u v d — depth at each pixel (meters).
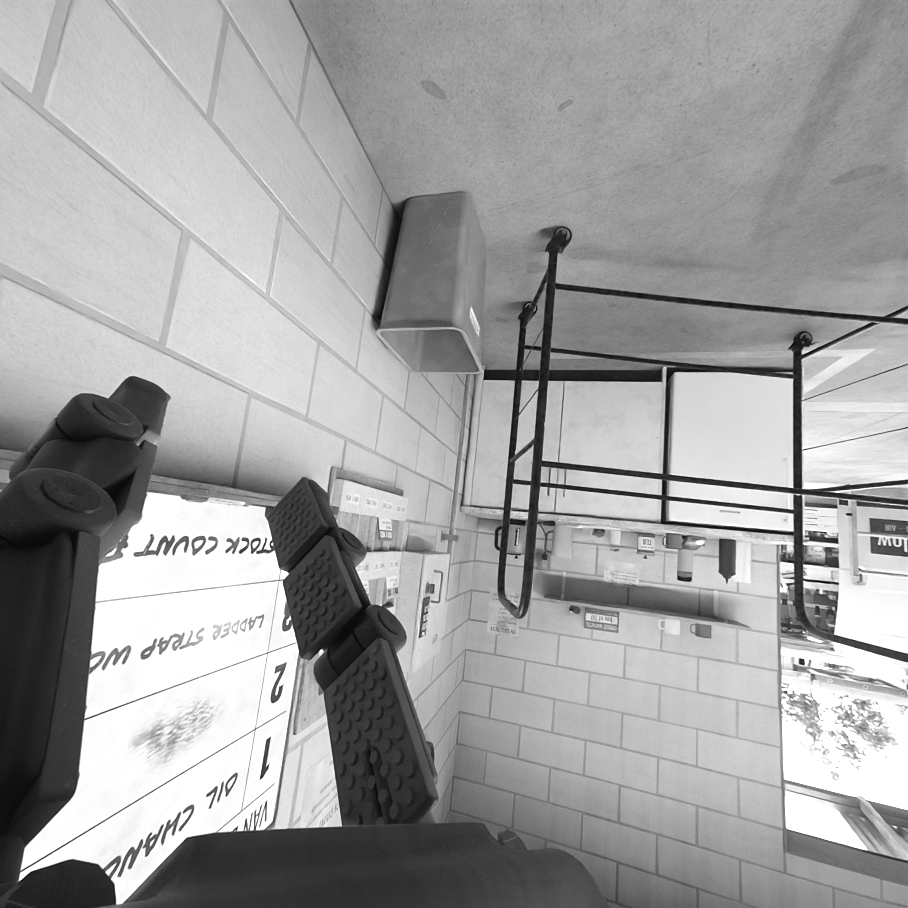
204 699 0.786
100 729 0.613
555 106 1.062
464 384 2.507
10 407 0.505
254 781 0.934
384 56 0.995
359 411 1.315
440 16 0.910
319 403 1.108
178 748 0.740
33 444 0.107
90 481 0.086
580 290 1.424
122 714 0.642
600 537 2.635
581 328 2.112
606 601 2.822
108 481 0.093
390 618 0.136
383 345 1.445
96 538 0.078
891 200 1.242
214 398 0.782
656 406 2.392
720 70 0.958
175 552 0.707
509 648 2.928
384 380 1.470
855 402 2.661
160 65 0.658
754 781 2.476
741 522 2.184
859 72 0.943
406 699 0.110
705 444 2.287
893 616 4.921
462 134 1.159
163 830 0.726
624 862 2.568
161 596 0.688
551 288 1.413
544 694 2.825
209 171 0.744
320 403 1.112
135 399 0.128
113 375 0.610
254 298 0.862
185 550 0.725
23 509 0.072
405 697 0.110
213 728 0.811
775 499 2.163
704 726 2.574
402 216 1.485
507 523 1.779
